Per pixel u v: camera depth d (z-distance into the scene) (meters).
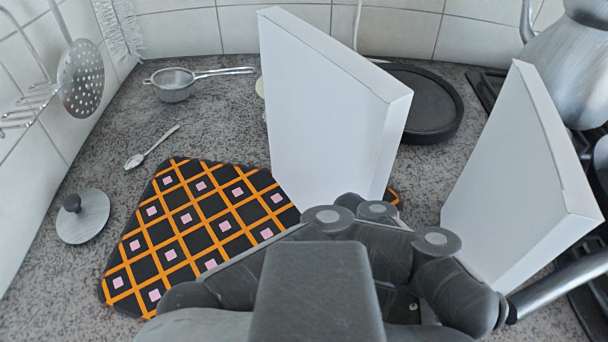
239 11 0.521
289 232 0.093
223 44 0.572
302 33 0.202
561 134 0.145
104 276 0.293
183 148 0.422
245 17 0.530
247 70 0.547
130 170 0.397
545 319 0.252
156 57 0.591
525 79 0.181
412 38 0.542
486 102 0.478
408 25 0.524
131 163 0.391
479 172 0.247
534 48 0.381
